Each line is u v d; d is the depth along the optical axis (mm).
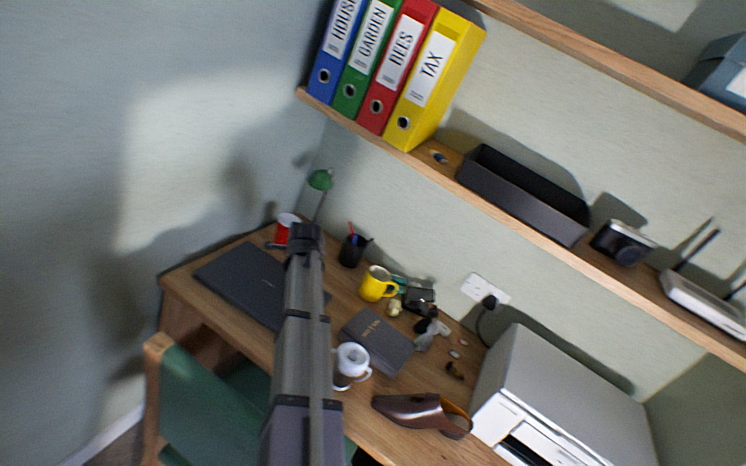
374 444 898
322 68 992
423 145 1096
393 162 1299
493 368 1117
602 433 966
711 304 909
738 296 1020
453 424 957
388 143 995
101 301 915
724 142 926
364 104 978
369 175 1353
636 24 920
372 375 1053
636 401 1135
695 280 1049
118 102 671
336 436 498
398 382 1070
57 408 1002
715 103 704
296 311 645
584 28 963
